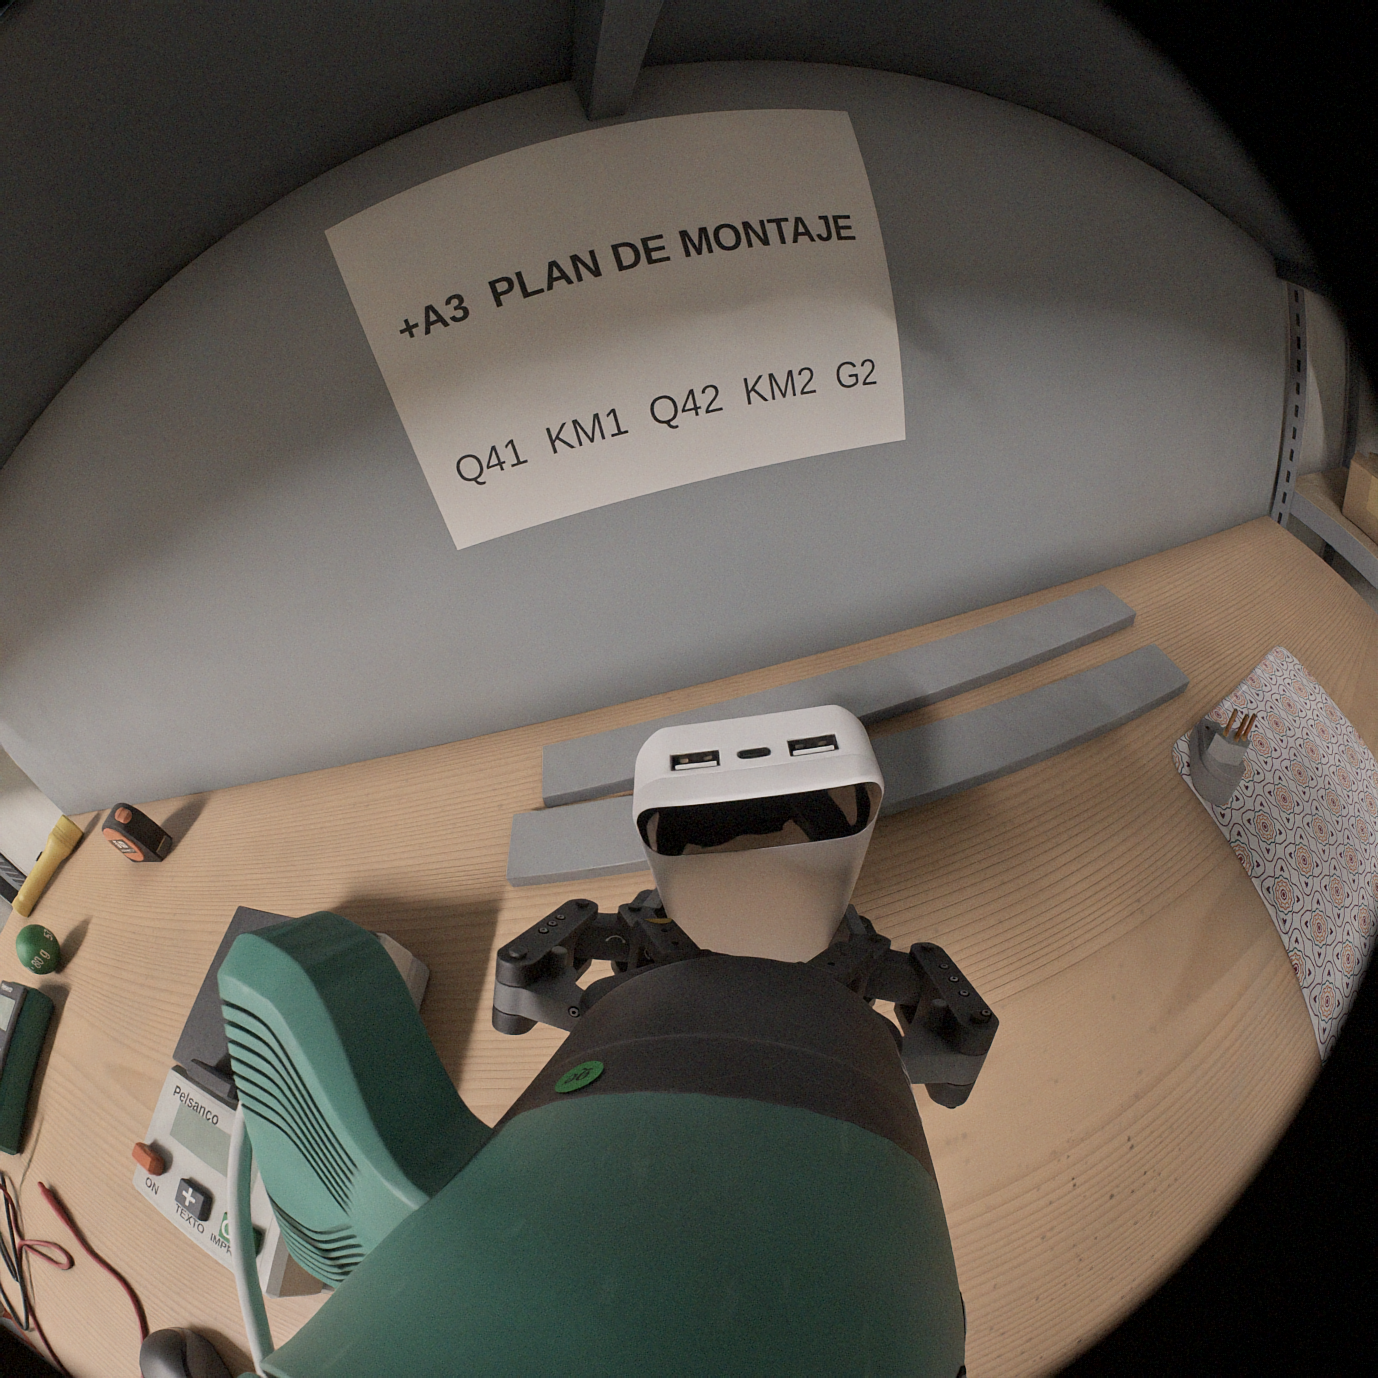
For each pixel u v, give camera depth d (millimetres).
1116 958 112
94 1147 143
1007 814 201
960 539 289
